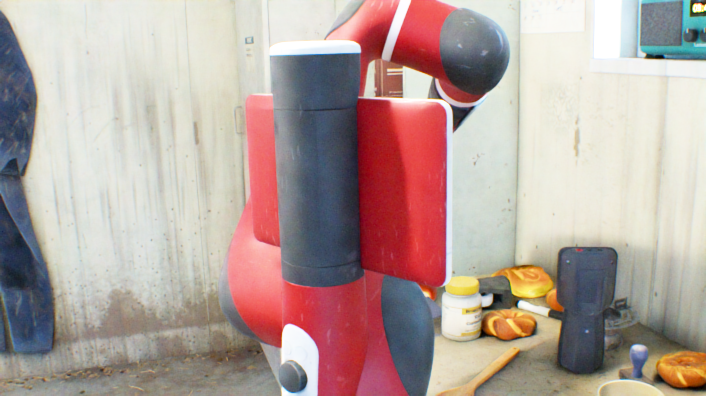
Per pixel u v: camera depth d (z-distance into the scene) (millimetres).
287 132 579
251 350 2989
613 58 1433
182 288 2891
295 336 616
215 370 2805
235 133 2741
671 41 1250
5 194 2511
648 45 1313
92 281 2762
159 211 2794
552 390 1108
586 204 1516
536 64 1657
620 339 1253
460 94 976
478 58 871
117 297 2809
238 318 774
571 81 1526
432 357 671
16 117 2498
